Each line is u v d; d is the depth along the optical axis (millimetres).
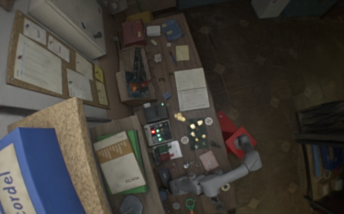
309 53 1806
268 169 1721
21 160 145
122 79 869
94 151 549
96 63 740
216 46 1900
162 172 1029
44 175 164
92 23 574
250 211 1686
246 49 1871
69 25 427
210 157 1031
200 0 1872
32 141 166
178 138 1039
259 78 1827
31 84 308
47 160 179
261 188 1705
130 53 1007
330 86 1741
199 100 1060
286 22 1869
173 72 1100
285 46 1840
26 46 298
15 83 259
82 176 209
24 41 291
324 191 1362
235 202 989
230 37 1900
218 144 1036
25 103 291
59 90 416
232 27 1911
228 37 1901
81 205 202
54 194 165
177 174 1036
